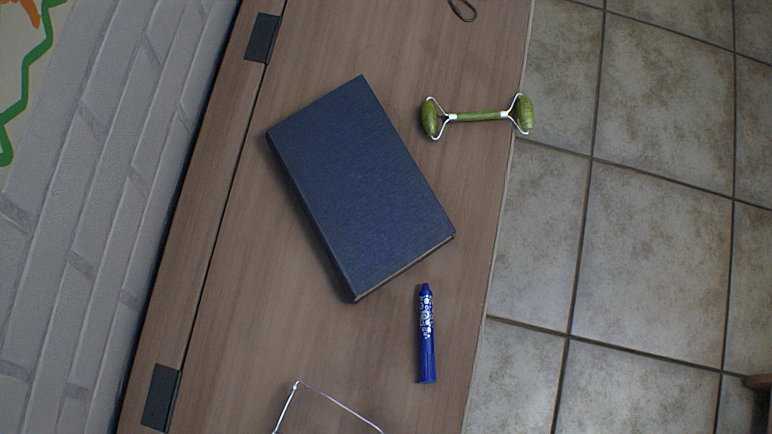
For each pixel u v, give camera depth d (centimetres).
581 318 127.2
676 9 146.8
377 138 85.6
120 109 69.1
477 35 93.2
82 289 67.7
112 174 70.2
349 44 92.9
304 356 81.1
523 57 92.3
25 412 59.5
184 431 78.7
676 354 124.7
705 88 141.0
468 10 94.3
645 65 142.5
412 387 80.0
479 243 84.8
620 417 121.7
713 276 129.0
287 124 86.1
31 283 57.2
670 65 142.5
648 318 126.9
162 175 84.2
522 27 93.5
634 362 124.6
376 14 94.3
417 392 79.8
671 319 126.7
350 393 79.9
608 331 126.4
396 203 83.1
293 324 82.2
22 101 50.4
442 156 88.1
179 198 87.1
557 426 121.6
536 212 133.3
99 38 61.6
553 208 133.4
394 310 82.6
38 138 54.2
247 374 80.6
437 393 79.7
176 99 83.8
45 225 58.1
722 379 123.0
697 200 133.6
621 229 132.1
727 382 122.8
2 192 50.3
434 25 93.7
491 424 122.0
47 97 54.3
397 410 79.2
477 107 90.0
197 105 91.5
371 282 80.3
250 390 80.0
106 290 73.6
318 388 80.1
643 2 147.3
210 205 86.6
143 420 78.9
